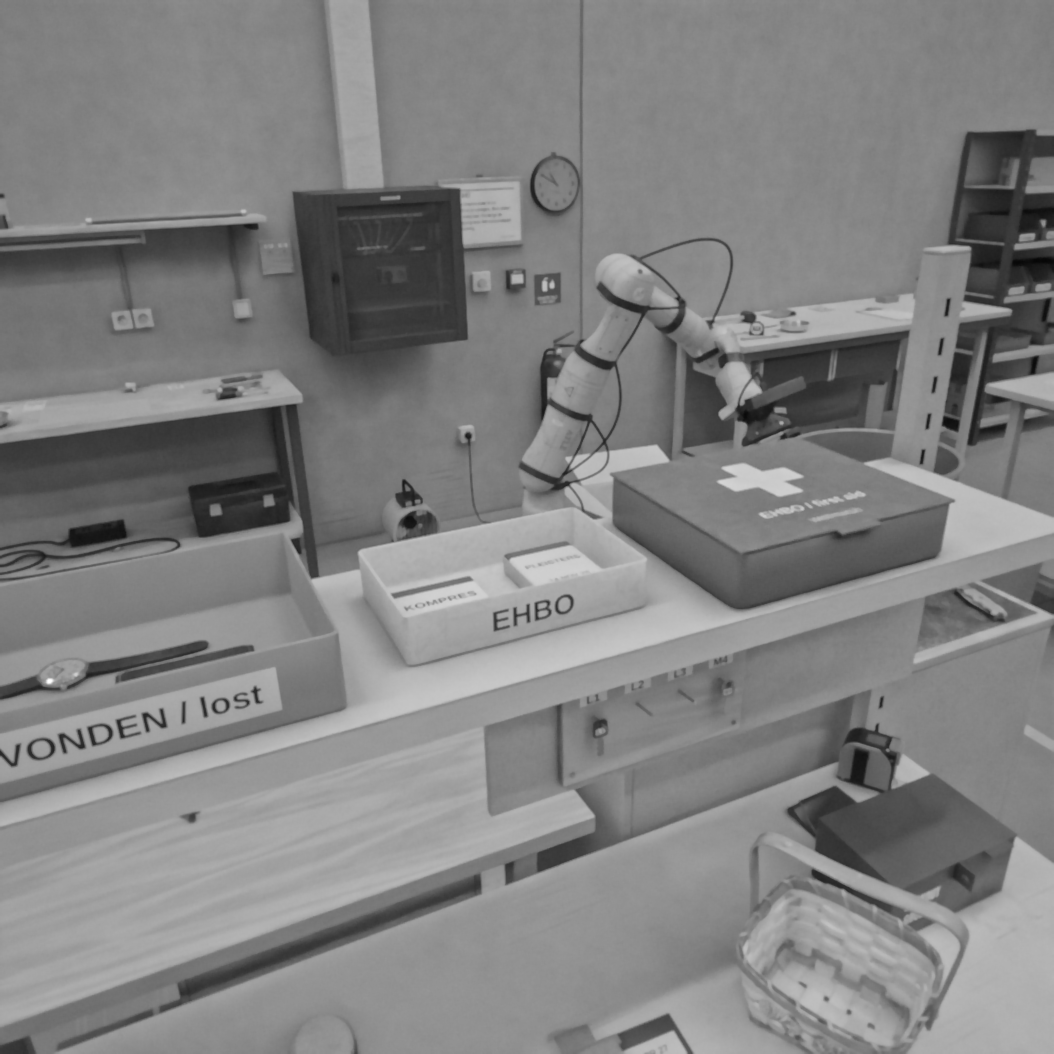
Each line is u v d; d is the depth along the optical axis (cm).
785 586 83.2
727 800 138.2
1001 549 93.8
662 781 130.1
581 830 125.9
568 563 86.7
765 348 415.4
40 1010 99.5
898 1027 94.1
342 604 85.6
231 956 107.8
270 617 83.0
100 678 74.0
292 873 117.4
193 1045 95.1
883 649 123.1
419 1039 95.0
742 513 87.3
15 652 78.2
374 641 79.0
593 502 345.7
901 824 109.8
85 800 60.4
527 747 101.7
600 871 116.3
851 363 446.0
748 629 81.8
